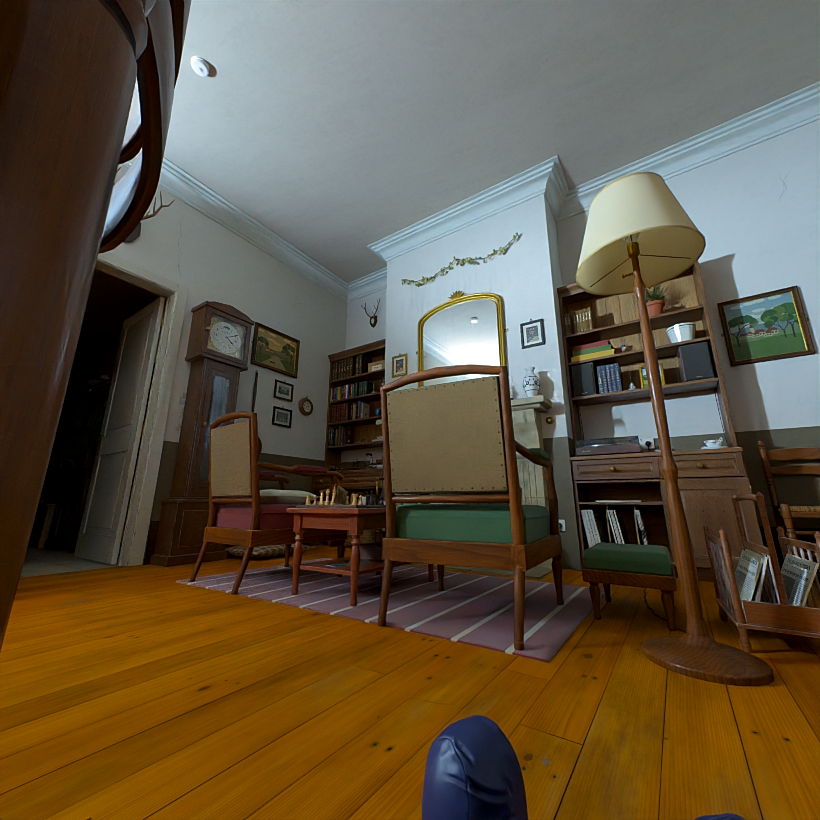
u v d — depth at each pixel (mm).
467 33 2499
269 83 2793
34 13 99
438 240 4127
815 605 1324
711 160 3219
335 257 4712
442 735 424
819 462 2513
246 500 2148
